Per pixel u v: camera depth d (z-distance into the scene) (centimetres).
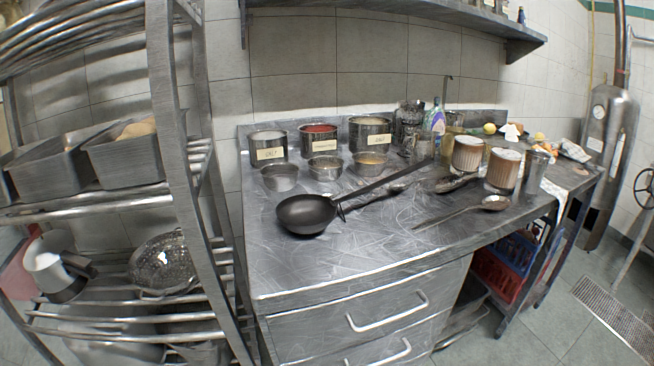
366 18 85.7
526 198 54.6
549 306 103.3
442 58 100.9
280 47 81.2
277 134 82.0
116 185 42.1
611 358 55.3
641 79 95.2
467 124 114.8
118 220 82.5
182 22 64.4
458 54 102.5
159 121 35.5
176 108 36.7
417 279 42.2
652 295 69.8
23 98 51.1
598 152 119.7
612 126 105.9
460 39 100.1
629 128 96.2
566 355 72.1
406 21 90.3
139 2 37.4
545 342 84.0
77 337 42.6
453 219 49.0
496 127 121.9
